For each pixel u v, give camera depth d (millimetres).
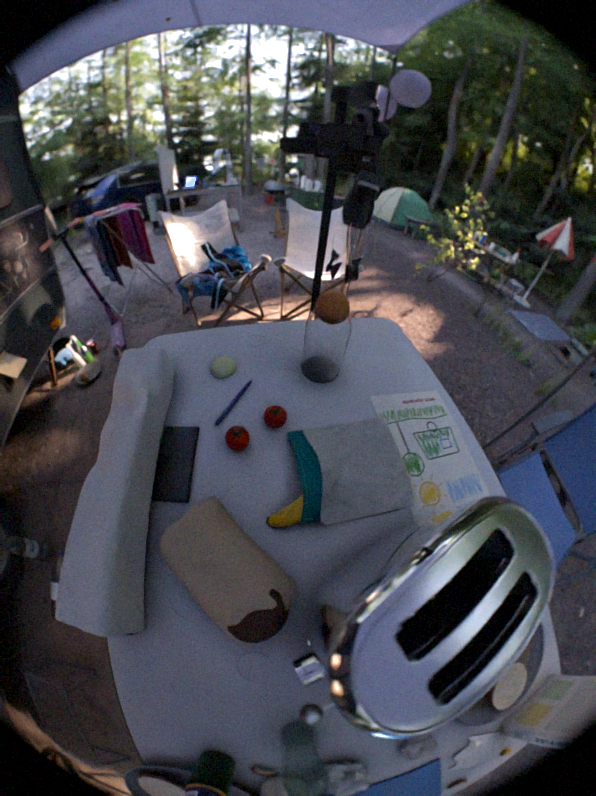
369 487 393
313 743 121
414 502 378
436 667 102
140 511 285
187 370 536
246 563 261
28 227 694
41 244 849
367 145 307
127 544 232
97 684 334
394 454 438
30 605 442
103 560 189
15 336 753
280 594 240
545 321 2858
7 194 434
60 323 1153
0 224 472
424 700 83
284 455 425
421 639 140
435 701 82
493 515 188
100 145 5247
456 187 6085
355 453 434
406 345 670
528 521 180
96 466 288
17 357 731
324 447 423
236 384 521
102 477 267
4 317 657
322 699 176
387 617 135
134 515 268
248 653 219
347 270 435
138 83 6391
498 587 140
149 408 377
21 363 741
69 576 169
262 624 206
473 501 217
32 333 889
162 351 450
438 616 160
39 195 683
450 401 543
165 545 249
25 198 582
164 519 329
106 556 194
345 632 133
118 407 390
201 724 128
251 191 7315
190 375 527
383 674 104
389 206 4926
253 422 463
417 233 4592
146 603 241
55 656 336
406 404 523
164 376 439
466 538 174
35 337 917
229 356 576
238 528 326
